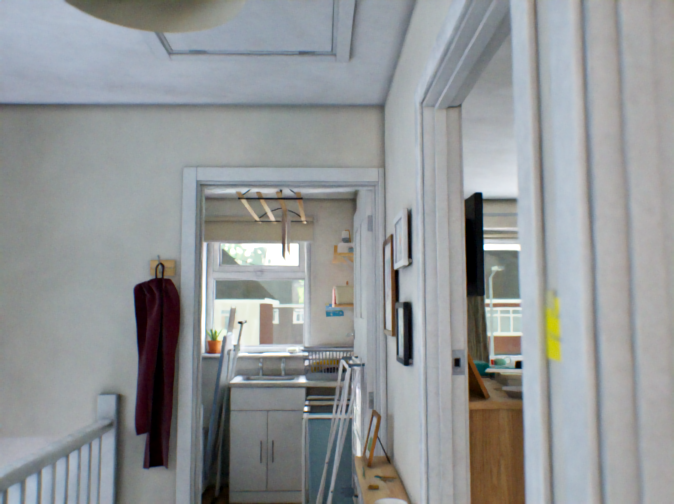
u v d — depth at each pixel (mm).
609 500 587
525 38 789
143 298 2570
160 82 2454
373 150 2722
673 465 580
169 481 2563
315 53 2181
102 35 2032
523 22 797
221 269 5113
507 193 4809
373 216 2725
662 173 620
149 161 2693
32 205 2661
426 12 1623
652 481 578
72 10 1861
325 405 4094
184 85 2488
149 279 2643
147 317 2583
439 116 1660
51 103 2699
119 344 2613
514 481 1690
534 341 755
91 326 2617
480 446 1697
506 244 5219
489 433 1701
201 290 2675
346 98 2645
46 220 2656
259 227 4959
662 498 577
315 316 4931
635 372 596
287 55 2181
